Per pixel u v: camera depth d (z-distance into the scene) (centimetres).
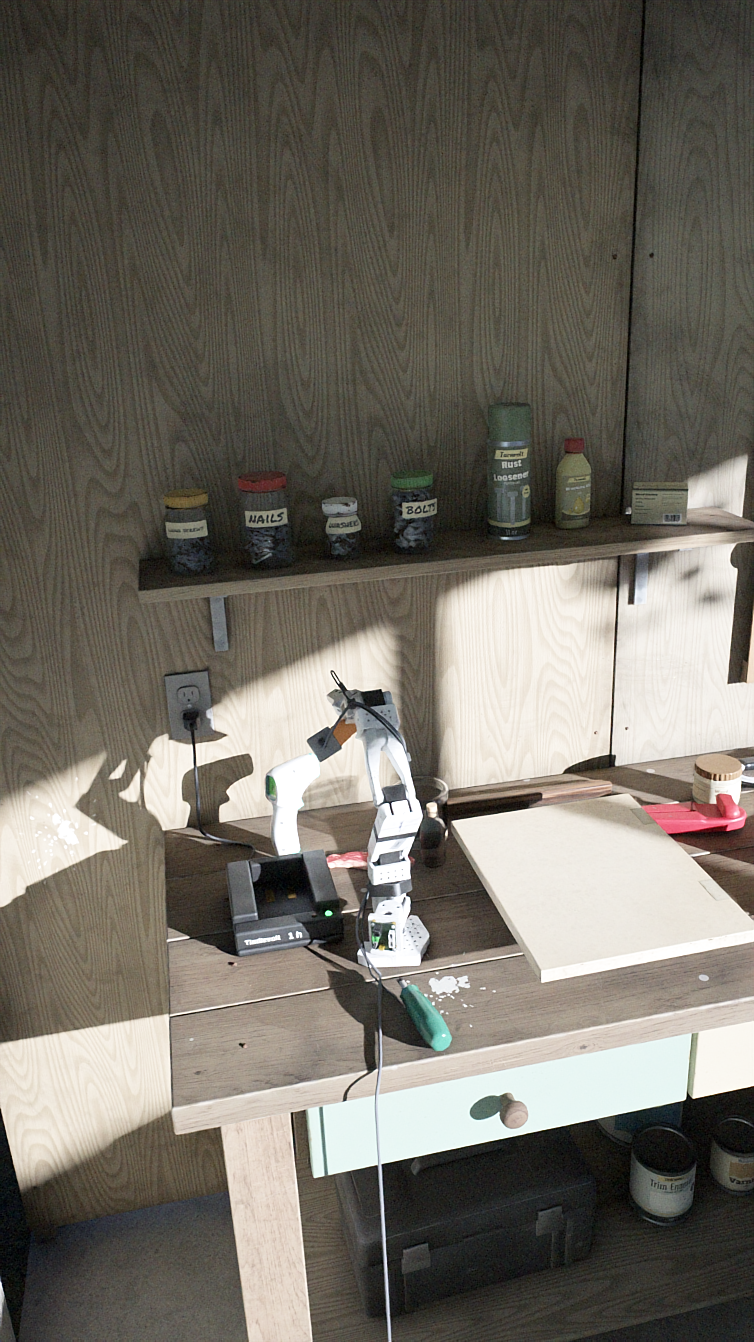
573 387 160.4
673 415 165.6
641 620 177.8
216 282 143.9
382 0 136.0
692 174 152.7
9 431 145.0
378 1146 117.6
